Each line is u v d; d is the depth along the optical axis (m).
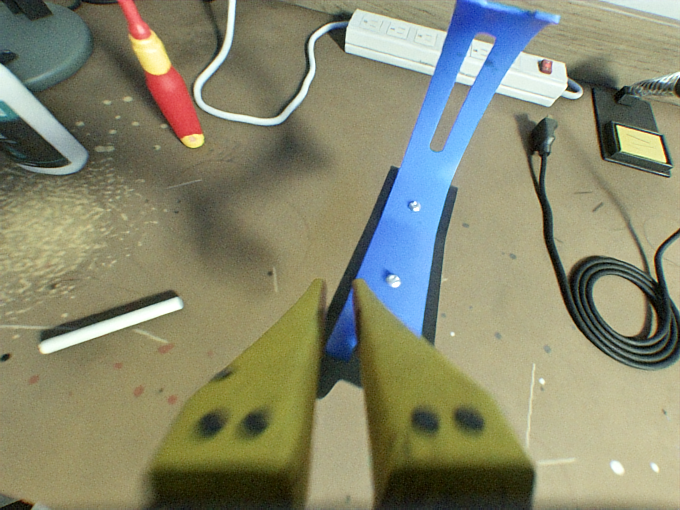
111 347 0.236
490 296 0.284
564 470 0.226
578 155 0.381
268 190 0.315
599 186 0.360
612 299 0.294
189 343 0.242
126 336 0.240
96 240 0.274
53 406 0.216
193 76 0.383
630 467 0.231
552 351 0.265
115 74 0.372
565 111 0.418
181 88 0.267
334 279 0.277
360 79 0.410
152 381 0.228
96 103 0.348
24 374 0.223
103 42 0.397
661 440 0.241
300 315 0.083
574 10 0.387
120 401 0.220
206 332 0.247
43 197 0.289
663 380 0.263
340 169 0.336
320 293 0.102
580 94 0.426
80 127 0.330
